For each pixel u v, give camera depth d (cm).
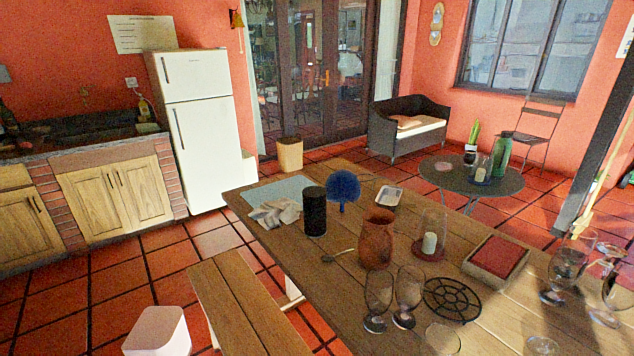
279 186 166.5
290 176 178.8
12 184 193.2
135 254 232.8
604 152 202.6
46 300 193.5
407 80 475.2
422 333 83.5
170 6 258.3
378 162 387.1
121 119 265.8
